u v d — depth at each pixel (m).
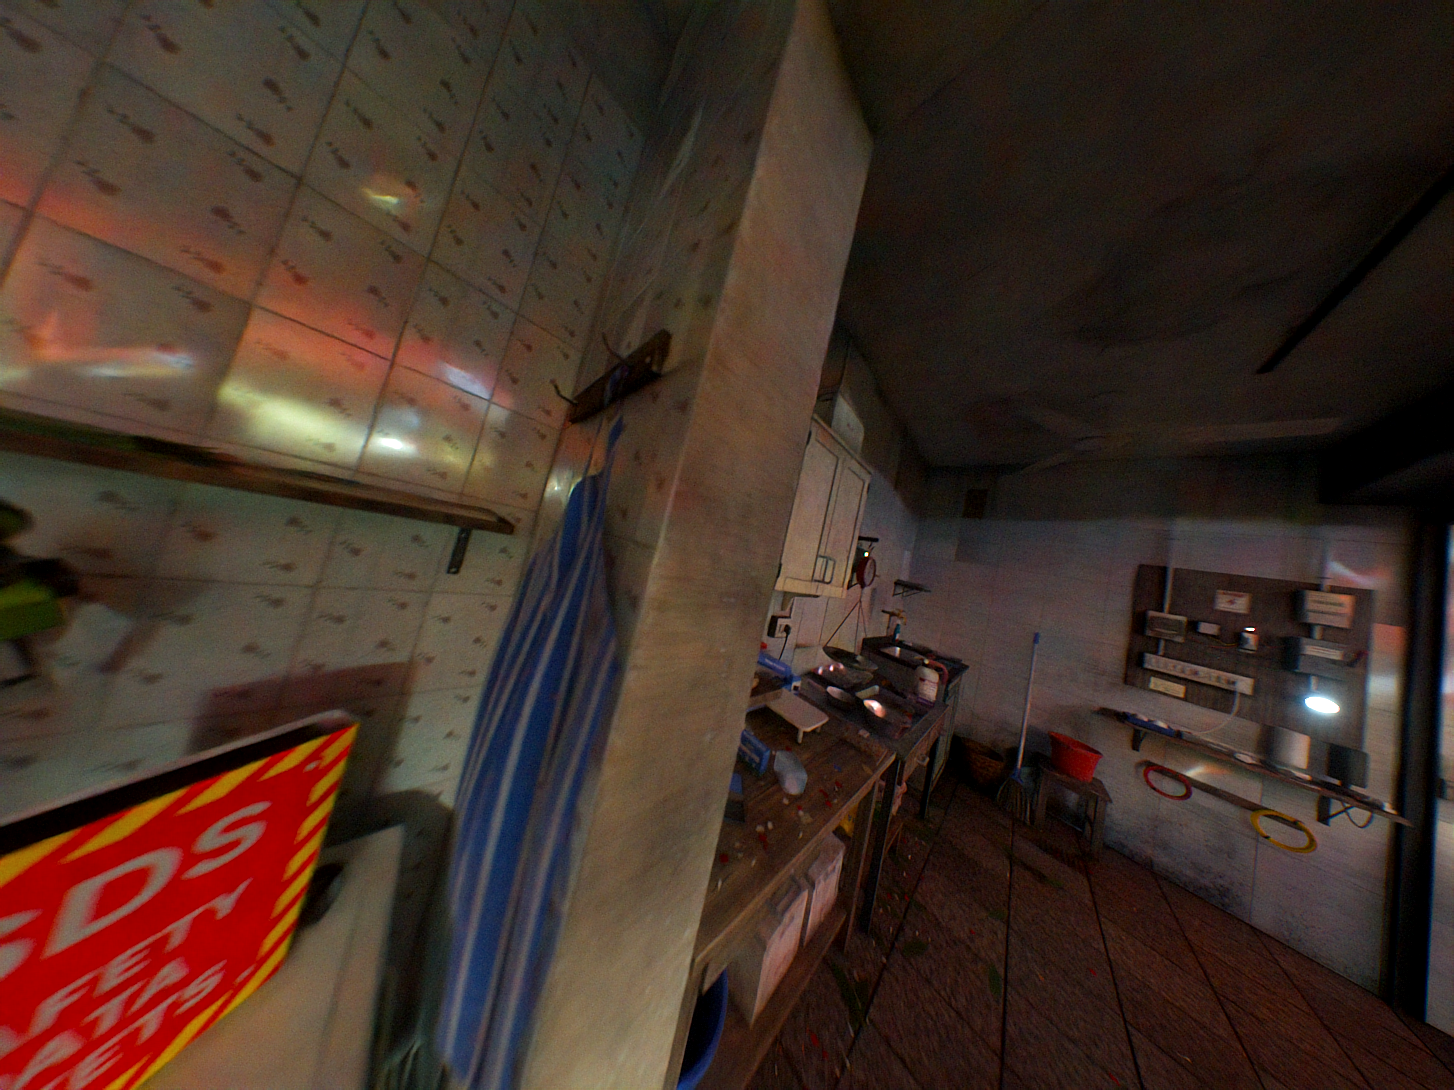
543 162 0.675
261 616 0.489
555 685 0.320
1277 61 0.672
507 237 0.647
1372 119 0.712
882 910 1.230
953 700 2.264
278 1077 0.299
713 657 0.361
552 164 0.687
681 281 0.403
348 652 0.557
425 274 0.572
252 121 0.439
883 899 1.273
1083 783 1.900
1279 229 0.920
